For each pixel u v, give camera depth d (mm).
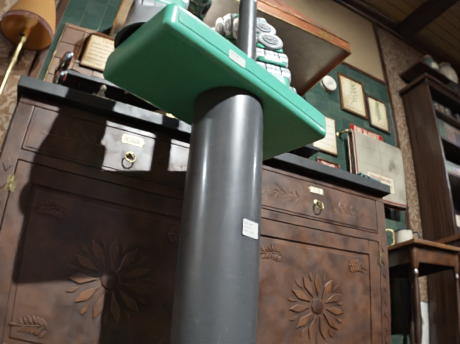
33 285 908
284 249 1294
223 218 773
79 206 1043
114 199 1096
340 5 3088
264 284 1213
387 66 3057
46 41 1683
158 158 1204
